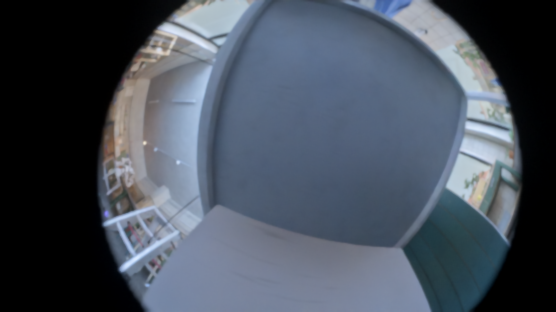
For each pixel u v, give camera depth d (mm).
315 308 81
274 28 202
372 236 476
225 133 335
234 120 321
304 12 171
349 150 347
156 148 2741
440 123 283
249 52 236
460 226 255
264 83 281
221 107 303
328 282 114
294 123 325
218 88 258
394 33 174
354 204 414
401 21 321
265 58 250
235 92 288
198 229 111
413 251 476
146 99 1754
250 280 91
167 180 3420
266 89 289
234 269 94
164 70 1372
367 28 186
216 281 72
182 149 2894
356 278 124
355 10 146
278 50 240
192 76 1985
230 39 184
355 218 437
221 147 352
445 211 371
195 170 3168
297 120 322
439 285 208
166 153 2924
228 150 356
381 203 411
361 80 270
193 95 2255
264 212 440
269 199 417
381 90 275
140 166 2779
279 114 316
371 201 408
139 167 2698
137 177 2583
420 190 388
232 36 179
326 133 332
